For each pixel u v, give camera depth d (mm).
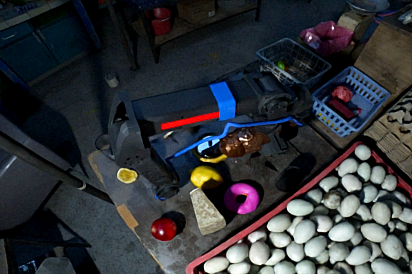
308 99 432
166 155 780
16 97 2223
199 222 551
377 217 447
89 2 2850
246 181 720
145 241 643
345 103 841
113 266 1371
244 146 623
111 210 1573
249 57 2245
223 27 2530
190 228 658
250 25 2535
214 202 694
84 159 1786
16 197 1093
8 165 993
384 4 798
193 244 634
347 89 794
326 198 495
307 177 712
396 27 610
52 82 2276
